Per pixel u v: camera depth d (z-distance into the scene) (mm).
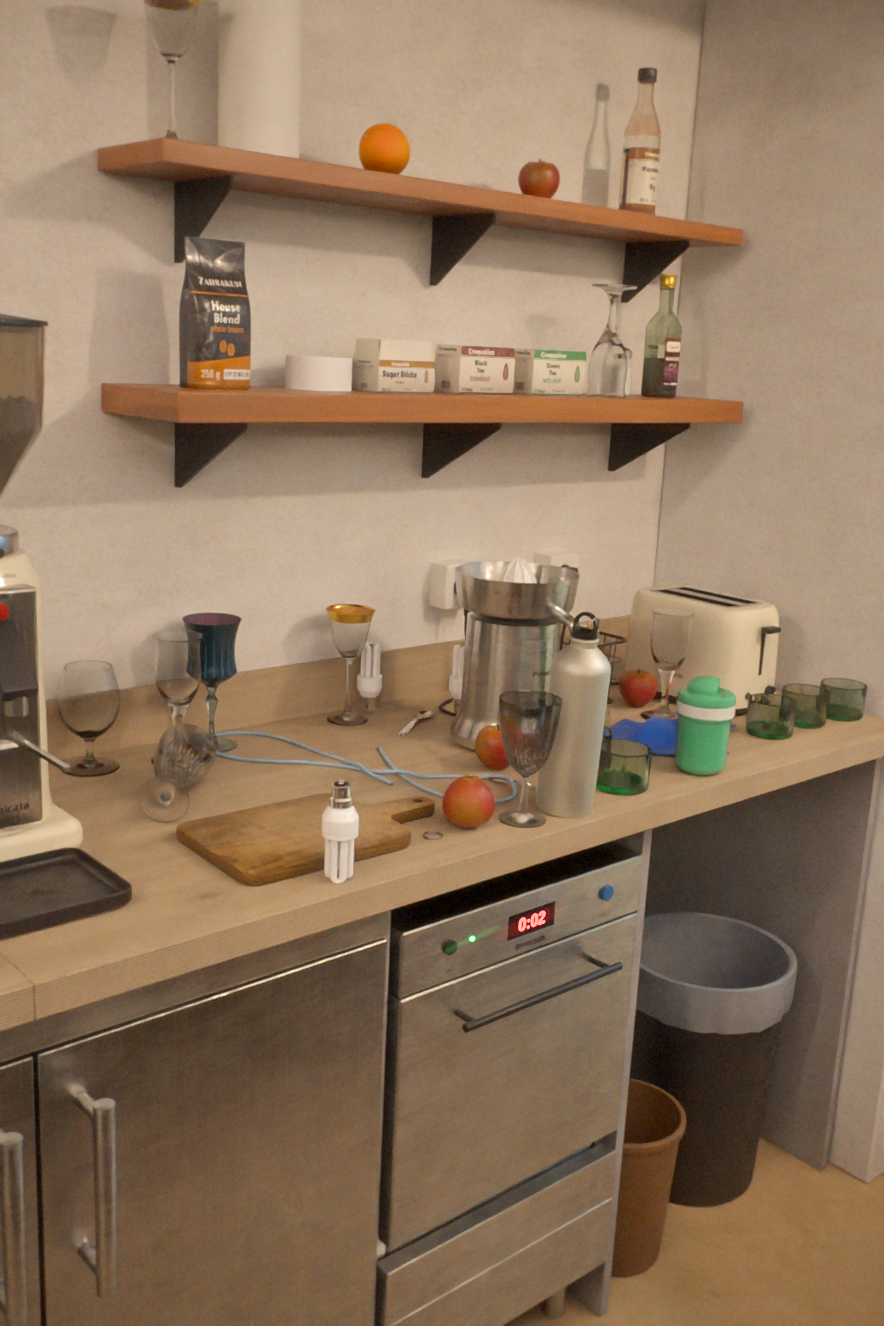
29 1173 1308
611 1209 2069
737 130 2426
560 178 2303
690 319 2561
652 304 2531
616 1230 2180
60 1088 1310
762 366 2448
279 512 2062
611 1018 1937
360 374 1974
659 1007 2310
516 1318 2104
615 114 2358
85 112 1723
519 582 1922
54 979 1252
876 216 2237
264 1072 1486
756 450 2481
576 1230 1996
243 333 1794
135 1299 1433
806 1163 2551
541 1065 1849
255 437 2003
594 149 2342
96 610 1889
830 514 2376
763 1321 2125
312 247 1998
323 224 2002
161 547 1937
